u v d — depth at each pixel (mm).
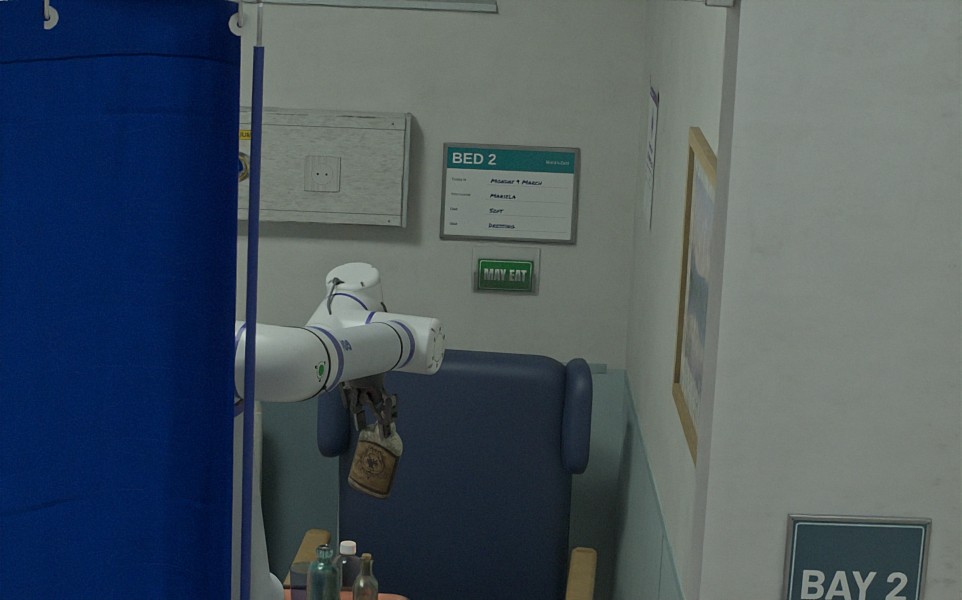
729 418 2546
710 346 2596
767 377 2536
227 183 2561
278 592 4185
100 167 2584
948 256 2510
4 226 2513
